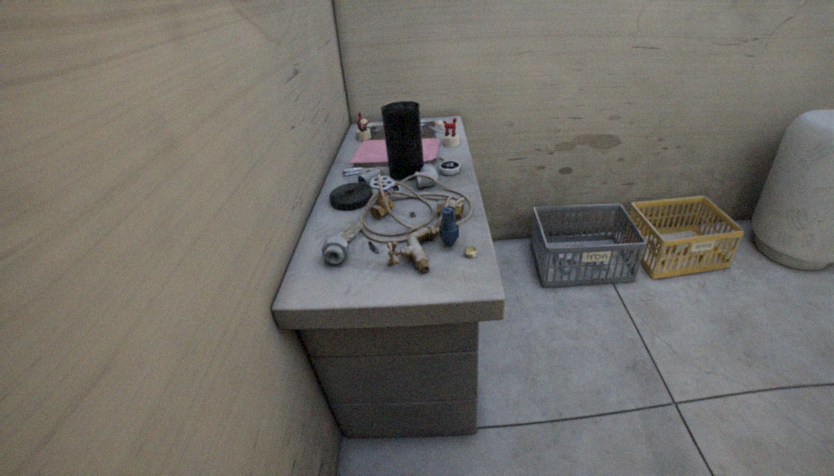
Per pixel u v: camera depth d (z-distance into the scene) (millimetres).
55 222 286
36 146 273
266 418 640
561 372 1230
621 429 1033
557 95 1506
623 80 1469
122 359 344
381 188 885
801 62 1406
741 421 996
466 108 1536
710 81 1458
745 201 1768
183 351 444
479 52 1422
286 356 767
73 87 307
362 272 787
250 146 683
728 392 1077
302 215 945
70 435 282
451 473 981
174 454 396
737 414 1015
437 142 1319
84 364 301
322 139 1157
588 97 1509
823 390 1045
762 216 1548
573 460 976
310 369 898
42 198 276
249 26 679
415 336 836
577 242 1802
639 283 1539
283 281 777
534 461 988
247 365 603
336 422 1048
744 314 1326
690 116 1541
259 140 722
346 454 1044
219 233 562
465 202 986
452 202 914
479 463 1000
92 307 316
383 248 850
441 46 1410
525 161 1656
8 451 242
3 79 252
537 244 1662
